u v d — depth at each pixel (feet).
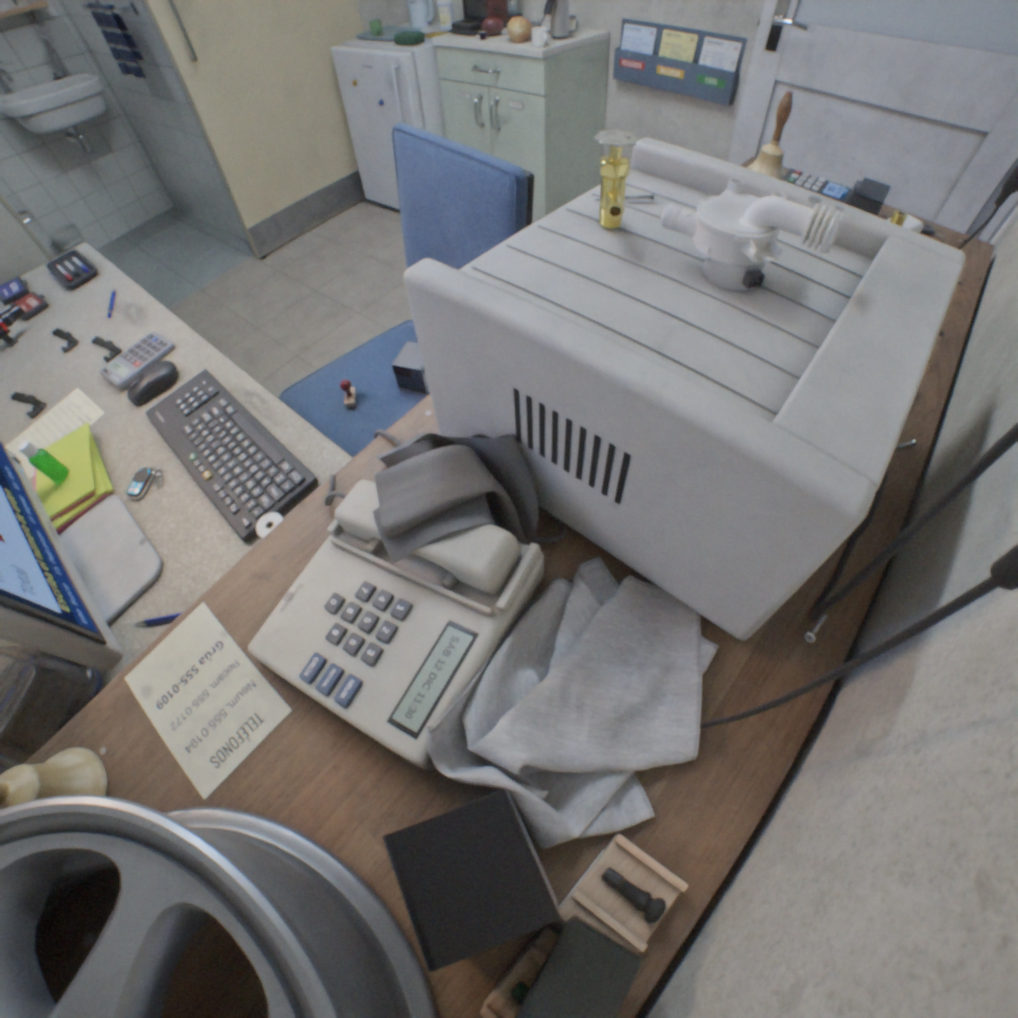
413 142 3.102
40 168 7.804
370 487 1.477
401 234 8.273
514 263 1.381
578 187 7.516
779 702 0.916
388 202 8.559
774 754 1.217
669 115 6.366
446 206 3.195
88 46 7.415
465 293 1.153
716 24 5.189
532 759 1.107
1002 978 0.410
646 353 1.162
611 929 0.996
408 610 1.336
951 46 3.891
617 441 1.129
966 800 0.585
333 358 6.592
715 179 1.557
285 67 6.557
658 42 5.713
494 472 1.500
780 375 1.117
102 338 3.278
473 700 1.207
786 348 1.166
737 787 1.181
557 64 5.660
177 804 1.183
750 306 1.255
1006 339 1.572
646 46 5.806
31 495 2.079
